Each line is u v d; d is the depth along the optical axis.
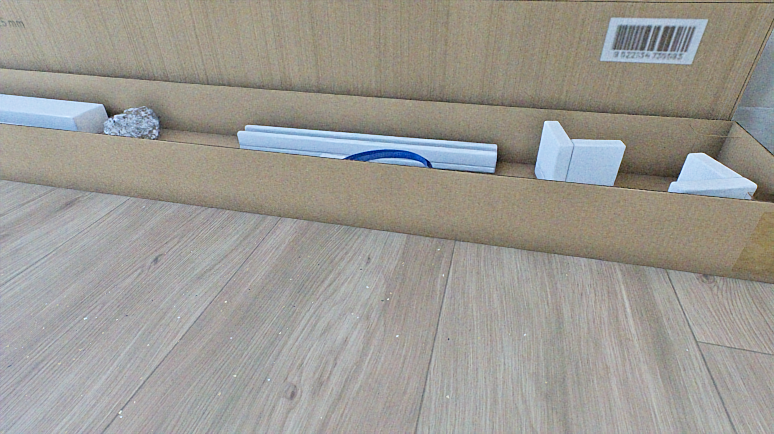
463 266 0.652
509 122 0.877
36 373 0.505
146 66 1.046
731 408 0.461
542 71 0.833
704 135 0.766
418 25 0.844
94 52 1.062
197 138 1.042
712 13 0.725
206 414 0.459
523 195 0.632
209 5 0.927
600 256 0.656
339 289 0.613
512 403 0.465
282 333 0.548
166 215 0.775
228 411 0.461
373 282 0.624
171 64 1.026
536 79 0.844
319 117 0.973
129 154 0.771
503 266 0.651
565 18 0.778
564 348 0.525
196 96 1.020
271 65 0.965
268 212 0.767
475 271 0.642
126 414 0.461
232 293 0.609
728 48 0.745
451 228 0.693
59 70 1.116
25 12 1.050
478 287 0.614
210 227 0.743
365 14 0.858
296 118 0.988
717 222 0.587
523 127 0.876
